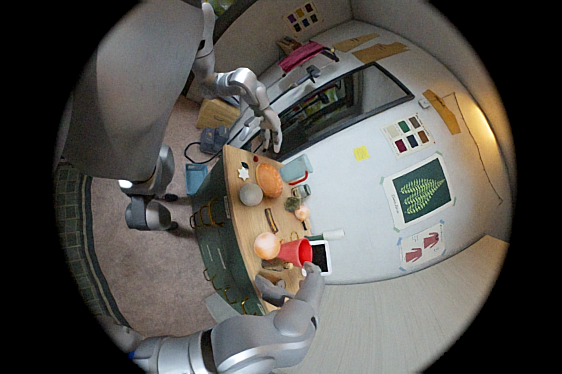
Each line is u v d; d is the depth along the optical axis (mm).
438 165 227
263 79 971
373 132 435
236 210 272
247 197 270
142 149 60
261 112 248
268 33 514
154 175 170
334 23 385
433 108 195
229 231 301
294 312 68
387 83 330
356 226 478
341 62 483
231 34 426
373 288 320
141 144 55
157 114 54
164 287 297
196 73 131
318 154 614
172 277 383
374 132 432
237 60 737
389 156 394
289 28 482
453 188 166
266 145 385
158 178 188
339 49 465
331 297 393
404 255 303
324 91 567
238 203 286
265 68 942
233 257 295
